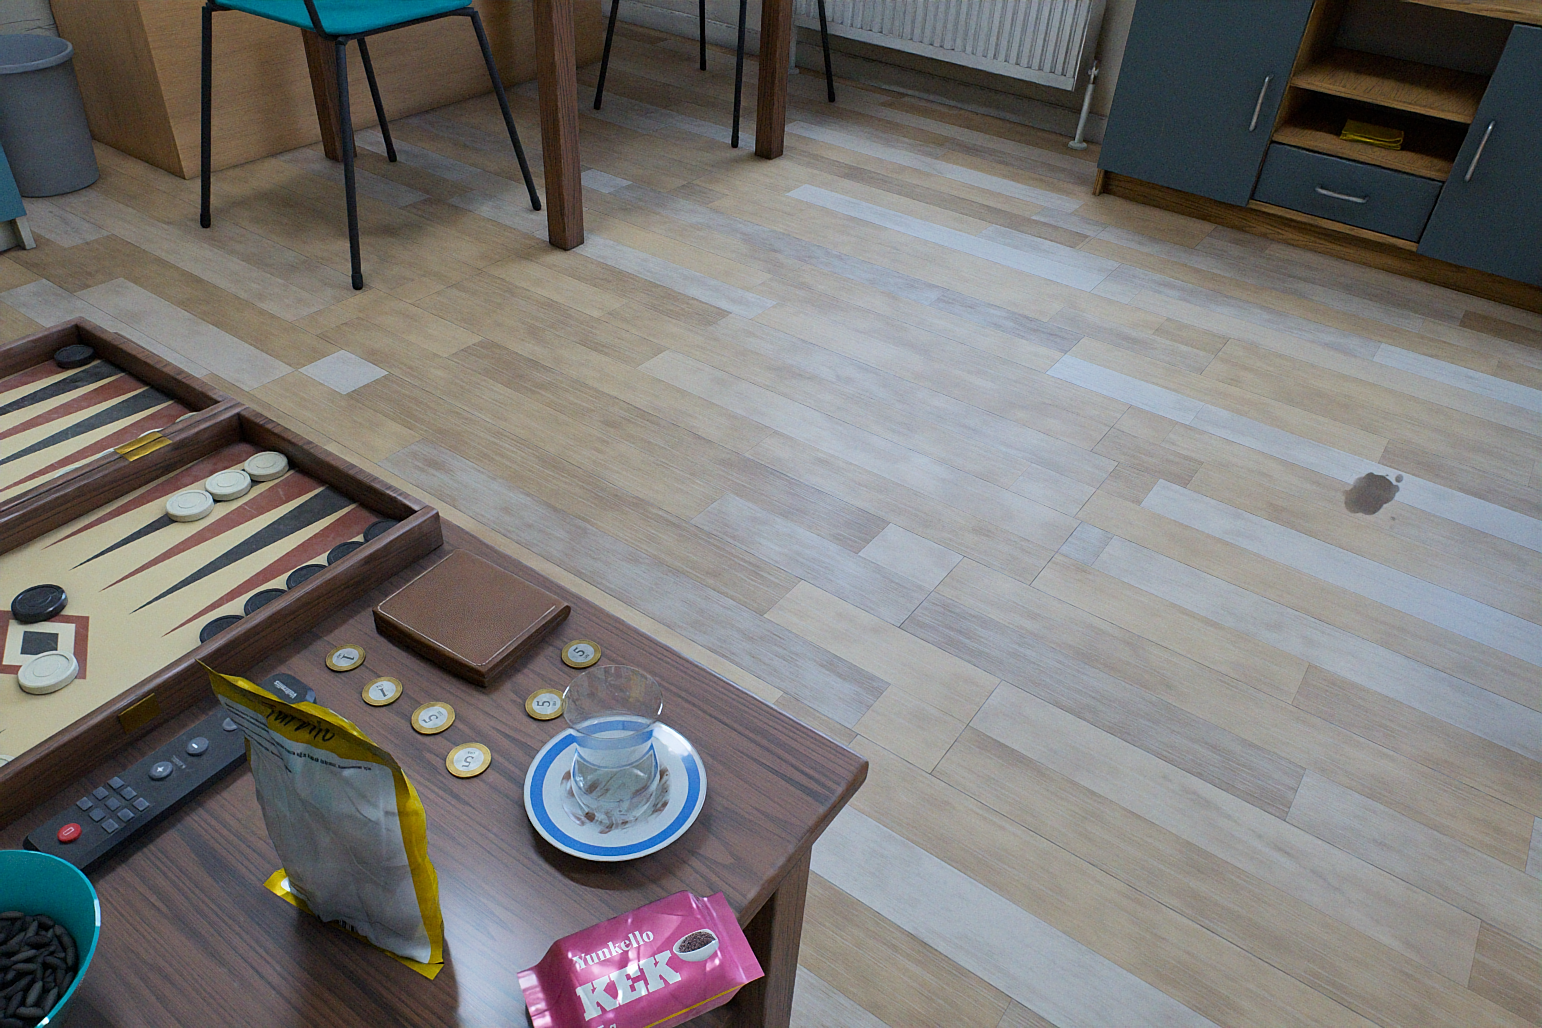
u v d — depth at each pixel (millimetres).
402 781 520
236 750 689
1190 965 1096
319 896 583
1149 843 1209
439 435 1759
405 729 728
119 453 893
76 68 2567
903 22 3122
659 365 1972
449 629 779
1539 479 1834
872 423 1858
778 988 859
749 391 1918
